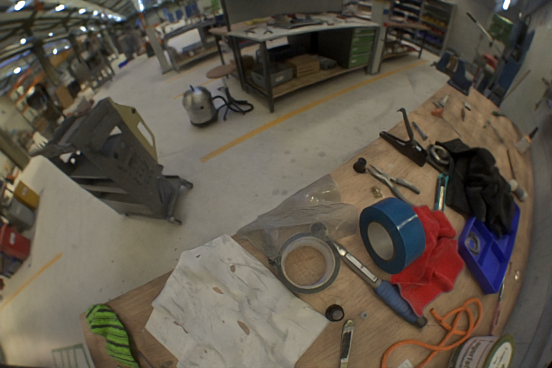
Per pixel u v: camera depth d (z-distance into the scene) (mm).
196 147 1848
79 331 710
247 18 1620
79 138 558
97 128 656
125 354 191
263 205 1382
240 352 235
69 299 892
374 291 278
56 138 682
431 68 2742
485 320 138
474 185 313
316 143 1684
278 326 265
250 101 2227
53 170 2252
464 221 306
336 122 1830
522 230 205
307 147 1667
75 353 536
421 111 565
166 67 3537
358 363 196
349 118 1851
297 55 2570
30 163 3039
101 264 1156
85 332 221
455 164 382
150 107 2629
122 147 907
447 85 701
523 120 483
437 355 148
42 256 1152
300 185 1445
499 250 204
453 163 404
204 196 1486
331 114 1914
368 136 1671
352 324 242
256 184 1498
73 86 5053
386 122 1769
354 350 215
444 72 715
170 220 1264
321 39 2173
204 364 221
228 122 2022
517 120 590
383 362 179
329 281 253
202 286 324
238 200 1431
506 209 222
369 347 212
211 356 233
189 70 3354
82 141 577
